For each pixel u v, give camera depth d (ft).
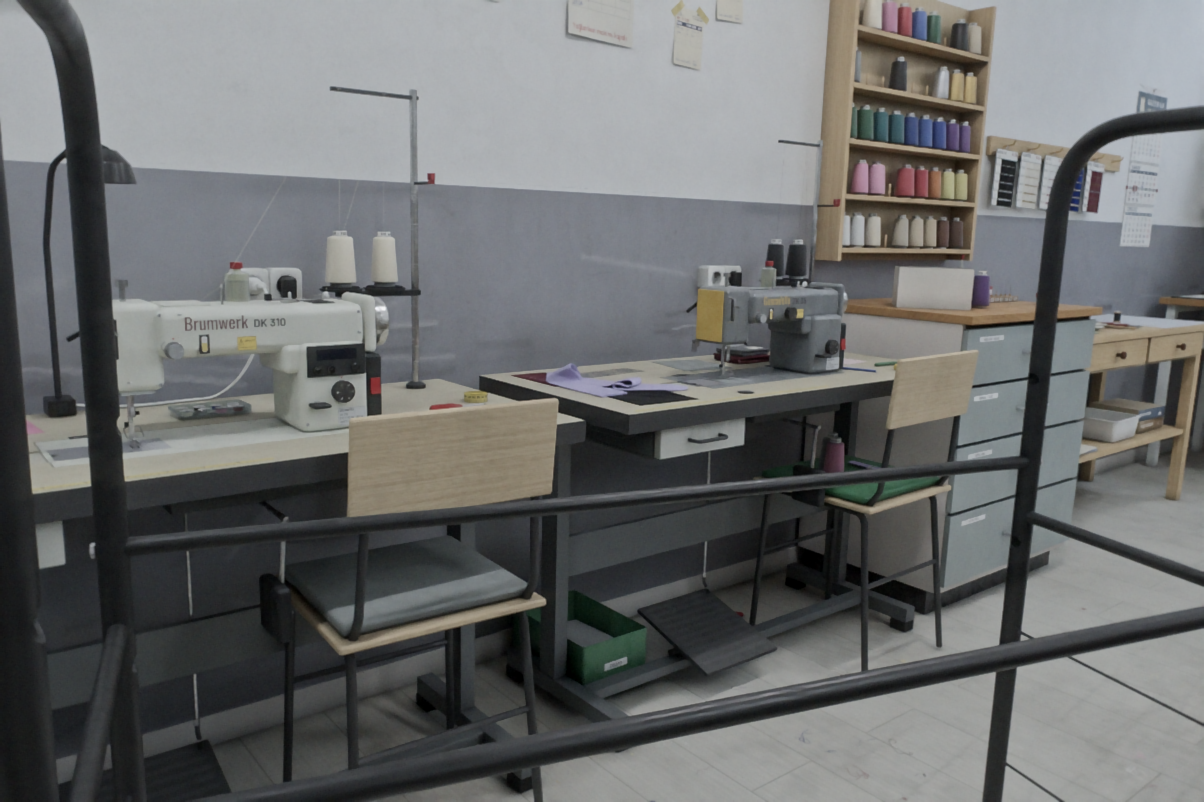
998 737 4.682
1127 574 10.437
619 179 8.050
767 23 8.856
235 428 5.215
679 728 1.980
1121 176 13.887
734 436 6.640
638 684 7.290
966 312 8.836
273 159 6.219
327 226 6.519
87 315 2.795
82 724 6.032
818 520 10.050
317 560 5.784
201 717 6.500
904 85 9.868
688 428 6.339
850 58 9.205
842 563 9.305
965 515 8.985
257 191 6.188
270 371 6.430
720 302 7.146
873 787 6.280
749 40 8.745
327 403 5.091
